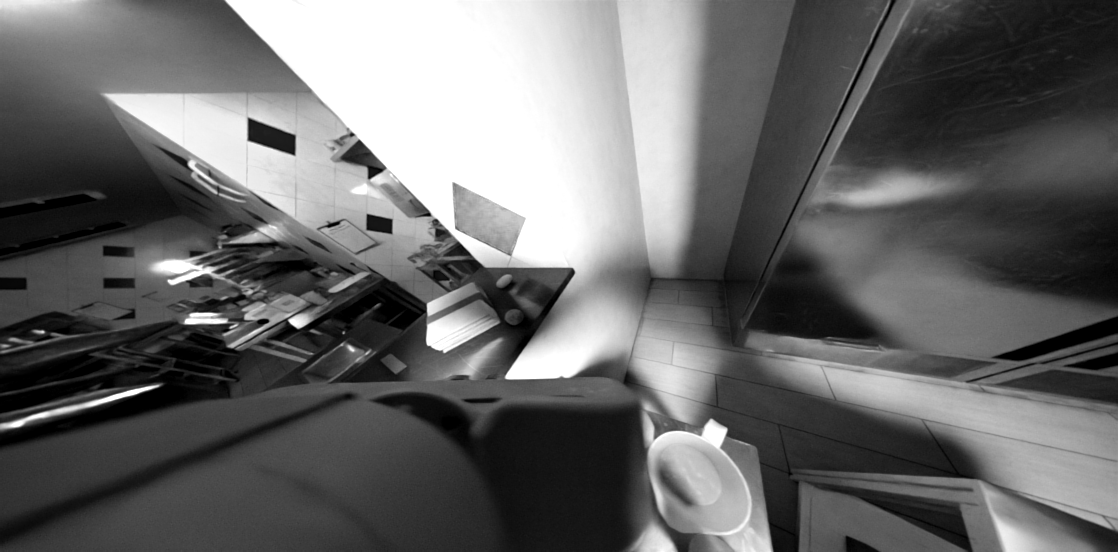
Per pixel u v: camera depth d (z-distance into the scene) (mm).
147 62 967
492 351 412
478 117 340
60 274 2768
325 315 1646
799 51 598
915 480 380
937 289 557
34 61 816
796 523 653
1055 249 423
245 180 1375
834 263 594
